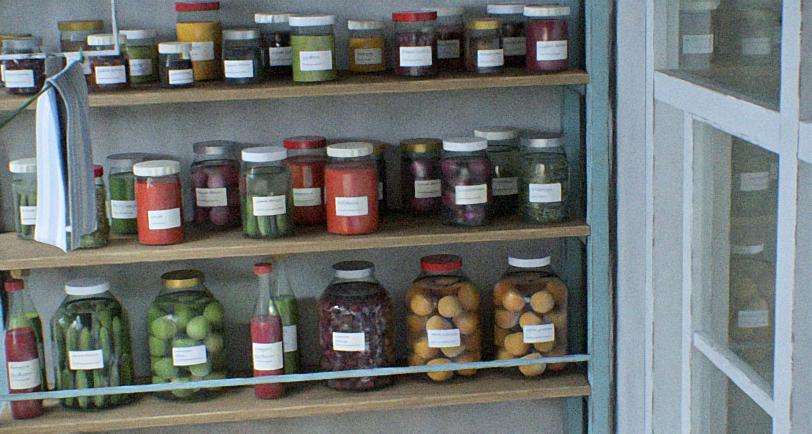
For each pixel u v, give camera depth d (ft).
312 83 8.335
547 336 8.901
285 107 9.073
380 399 8.704
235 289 9.285
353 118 9.145
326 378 8.614
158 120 8.986
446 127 9.237
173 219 8.412
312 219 8.851
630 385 8.584
